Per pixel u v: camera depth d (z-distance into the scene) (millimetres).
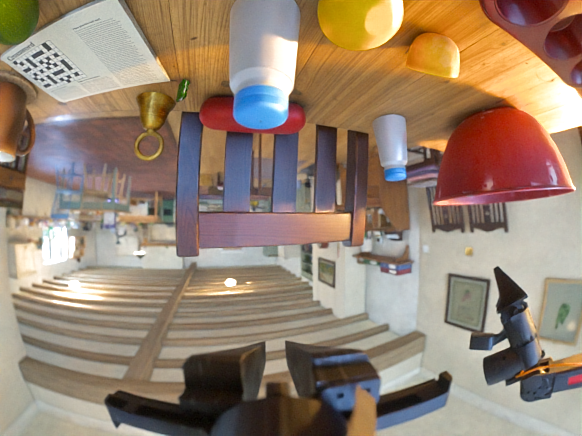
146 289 4539
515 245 1394
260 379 121
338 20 112
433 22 144
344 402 73
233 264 8625
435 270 2277
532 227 1242
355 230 518
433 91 261
